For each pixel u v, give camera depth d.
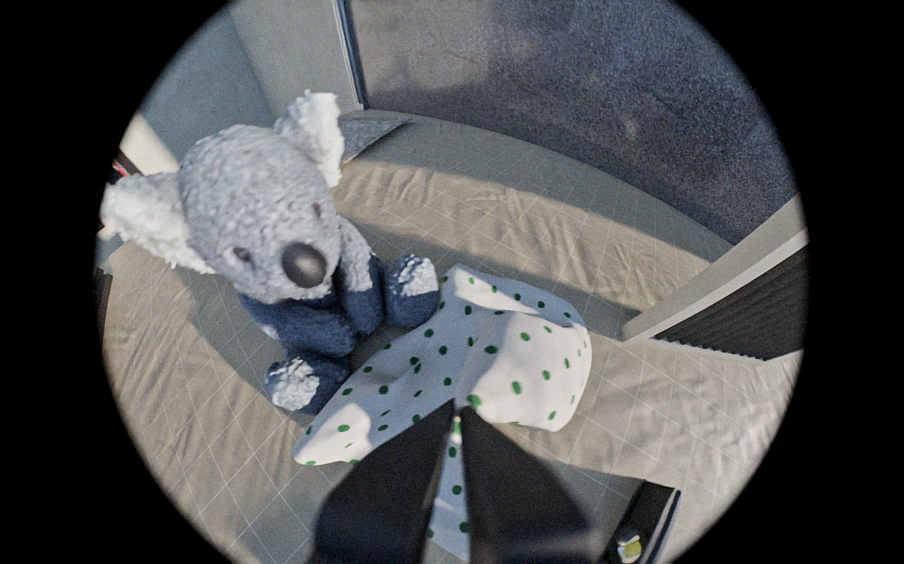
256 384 0.167
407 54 0.469
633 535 0.093
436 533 0.111
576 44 0.274
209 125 0.972
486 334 0.140
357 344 0.198
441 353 0.168
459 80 0.462
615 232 0.298
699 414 0.145
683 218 0.341
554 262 0.259
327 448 0.115
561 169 0.408
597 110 0.341
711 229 0.323
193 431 0.130
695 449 0.127
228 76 0.893
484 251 0.267
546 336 0.146
